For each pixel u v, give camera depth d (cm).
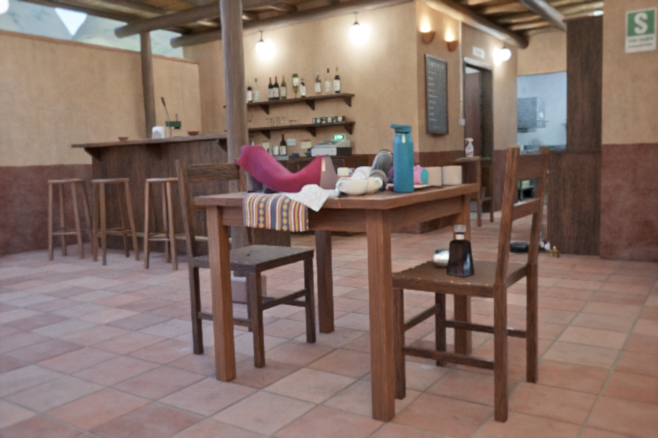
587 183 481.4
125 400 220.1
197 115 818.2
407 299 359.4
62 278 466.3
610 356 248.7
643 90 439.1
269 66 746.9
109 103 700.7
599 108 470.6
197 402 216.1
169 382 236.8
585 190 482.8
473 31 773.6
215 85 802.2
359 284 406.4
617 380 222.8
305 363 253.3
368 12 660.6
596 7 735.4
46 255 591.8
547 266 446.6
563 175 491.2
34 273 492.8
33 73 622.7
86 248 632.5
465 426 189.7
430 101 663.0
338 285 406.0
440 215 230.1
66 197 657.9
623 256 458.4
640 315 308.2
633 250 454.0
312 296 278.9
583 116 477.8
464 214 247.7
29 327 325.9
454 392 217.1
